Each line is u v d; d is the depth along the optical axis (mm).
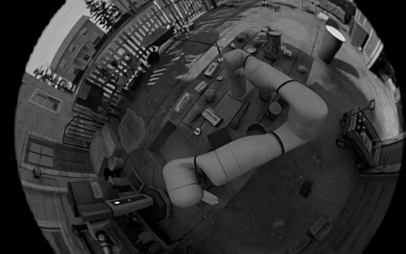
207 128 779
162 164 733
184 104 824
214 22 2212
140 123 2072
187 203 194
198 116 817
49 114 1128
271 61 743
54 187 569
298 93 199
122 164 1981
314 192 1033
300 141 225
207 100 778
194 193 204
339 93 1104
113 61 1583
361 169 707
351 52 940
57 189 615
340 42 627
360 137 636
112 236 782
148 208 1382
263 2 1906
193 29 2351
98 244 652
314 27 1387
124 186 1745
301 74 653
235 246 1161
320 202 957
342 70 1089
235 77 548
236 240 1187
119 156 2118
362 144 571
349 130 730
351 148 908
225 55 459
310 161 1149
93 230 448
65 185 882
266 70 287
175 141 825
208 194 391
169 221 1513
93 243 590
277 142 225
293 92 208
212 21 2248
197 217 1418
